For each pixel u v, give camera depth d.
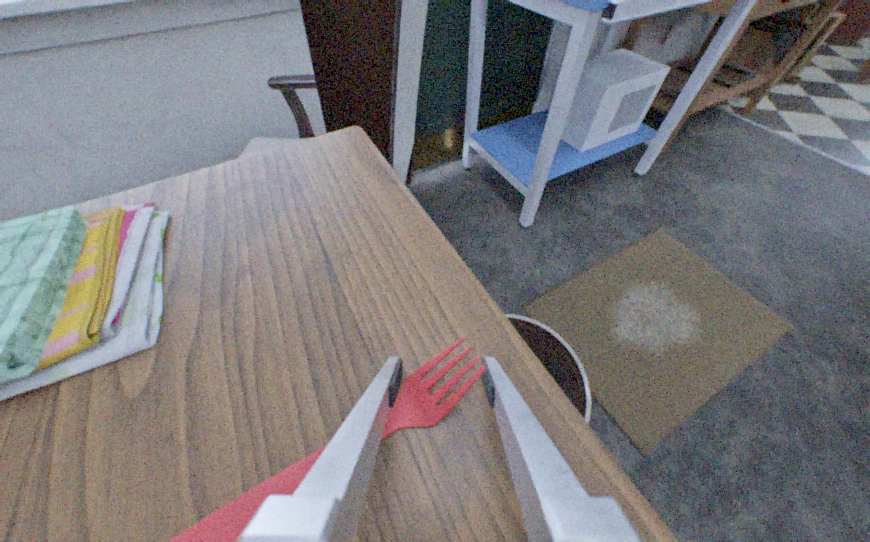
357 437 0.096
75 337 0.170
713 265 1.348
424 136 1.618
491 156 1.475
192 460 0.149
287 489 0.136
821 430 0.960
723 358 1.094
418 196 1.636
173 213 0.253
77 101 0.911
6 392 0.162
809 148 1.874
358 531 0.132
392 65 0.396
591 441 0.152
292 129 1.264
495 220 1.524
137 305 0.196
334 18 0.365
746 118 2.093
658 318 1.189
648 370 1.070
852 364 1.083
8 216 1.014
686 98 1.371
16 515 0.137
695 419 0.981
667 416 0.982
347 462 0.085
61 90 0.880
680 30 2.017
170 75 0.971
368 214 0.250
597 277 1.307
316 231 0.239
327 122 0.501
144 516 0.136
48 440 0.154
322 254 0.225
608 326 1.171
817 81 2.424
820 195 1.618
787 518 0.833
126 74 0.922
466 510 0.136
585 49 0.881
